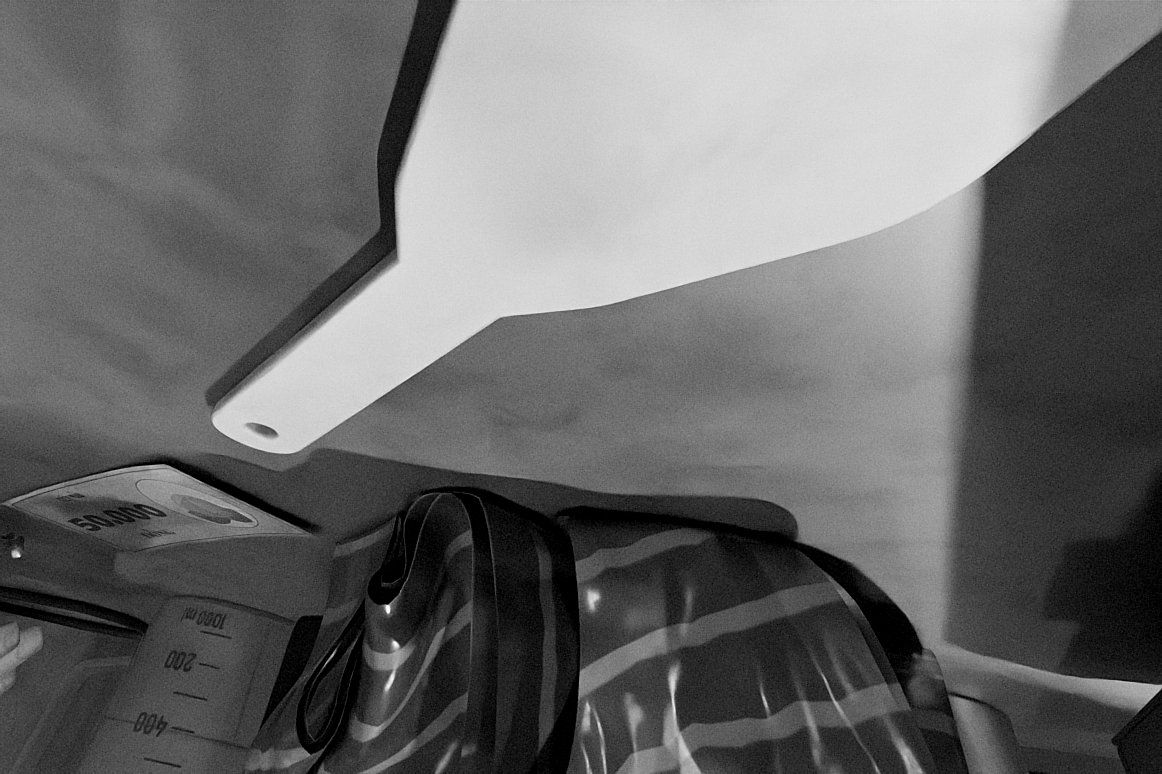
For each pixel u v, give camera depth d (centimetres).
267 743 16.3
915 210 7.4
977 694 23.7
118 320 13.7
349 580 20.3
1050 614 16.9
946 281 8.9
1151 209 7.5
